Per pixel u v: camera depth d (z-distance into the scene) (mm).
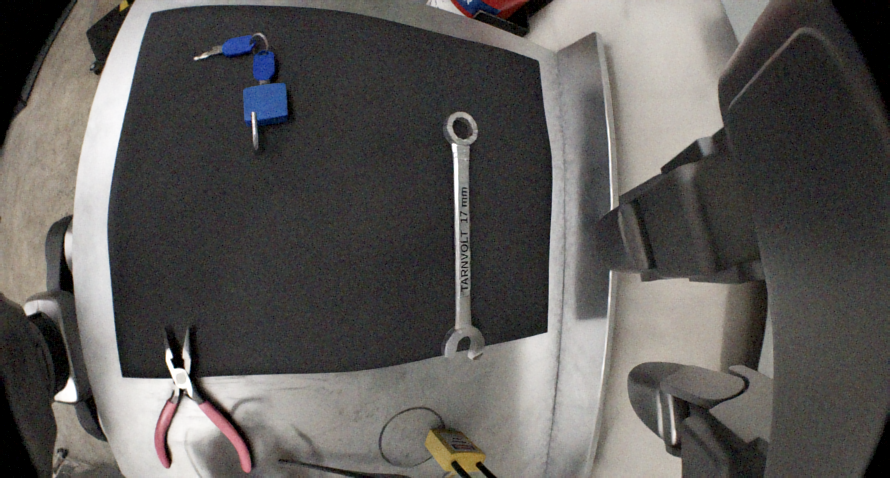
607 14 265
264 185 195
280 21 184
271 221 199
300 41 194
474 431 285
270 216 198
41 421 74
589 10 285
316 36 198
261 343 197
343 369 225
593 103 275
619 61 266
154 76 144
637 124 260
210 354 181
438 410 266
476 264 273
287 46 190
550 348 322
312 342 214
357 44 214
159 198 159
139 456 148
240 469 189
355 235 226
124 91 134
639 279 270
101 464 572
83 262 131
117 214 142
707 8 164
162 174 159
